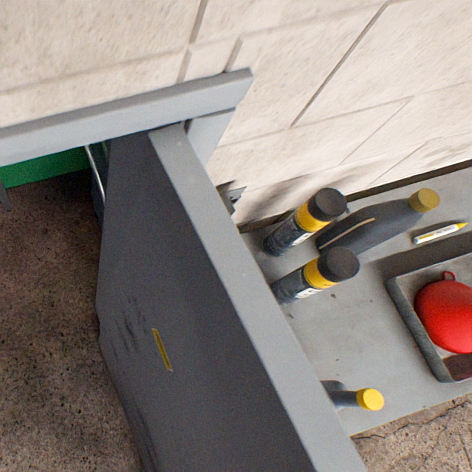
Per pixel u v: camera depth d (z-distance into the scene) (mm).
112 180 938
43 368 2372
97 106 392
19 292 2530
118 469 2189
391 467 2191
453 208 958
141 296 777
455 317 809
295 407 353
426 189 713
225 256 402
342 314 870
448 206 960
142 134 581
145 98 395
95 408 2296
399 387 818
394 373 828
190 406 693
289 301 832
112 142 833
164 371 806
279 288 830
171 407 864
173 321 614
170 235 493
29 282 2553
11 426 2263
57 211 2724
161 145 447
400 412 802
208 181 431
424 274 898
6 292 2530
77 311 2489
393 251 920
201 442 705
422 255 917
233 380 453
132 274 788
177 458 1017
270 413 387
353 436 2245
